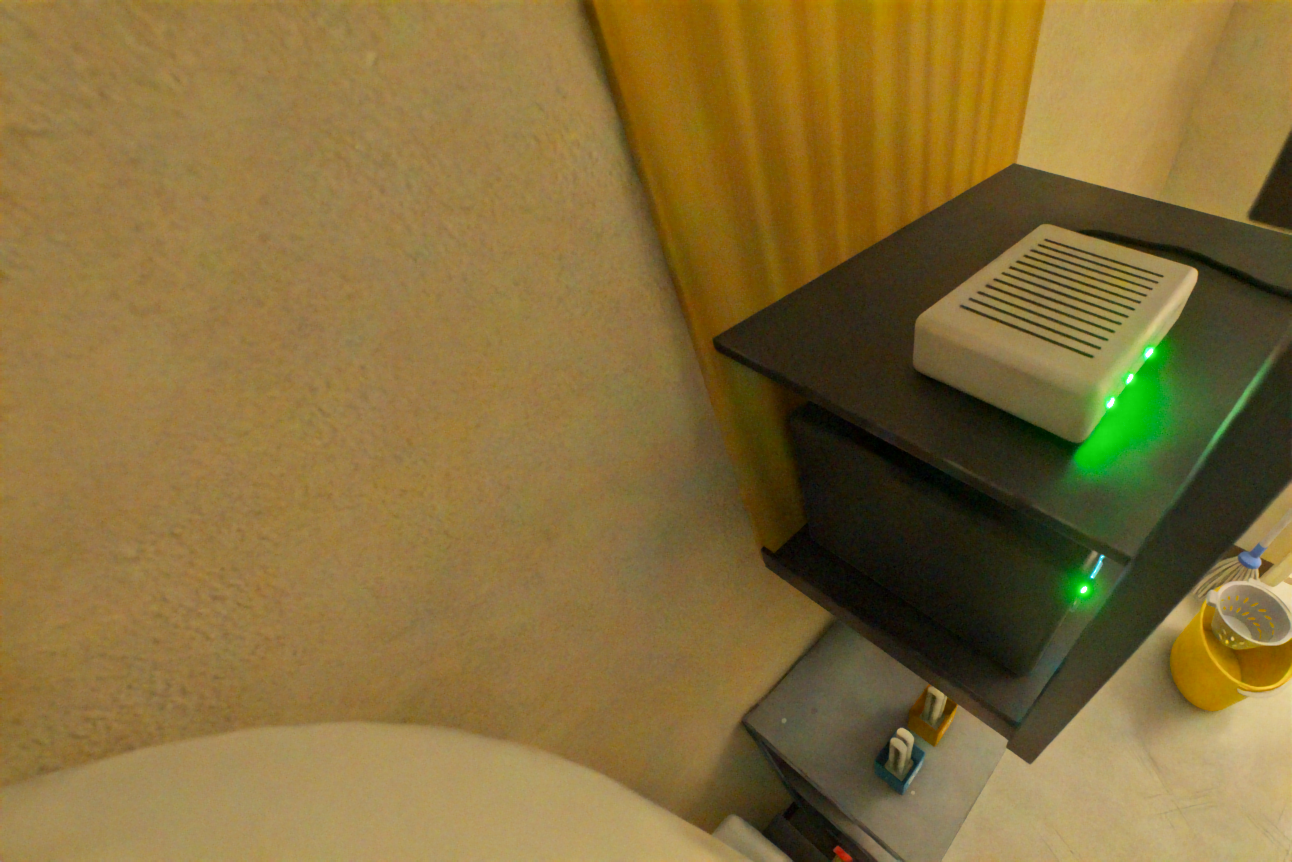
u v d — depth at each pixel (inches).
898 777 31.06
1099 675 13.79
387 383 11.15
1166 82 40.79
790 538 26.98
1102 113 33.95
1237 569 70.01
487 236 11.30
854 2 15.05
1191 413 14.77
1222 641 65.16
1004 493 12.94
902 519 19.88
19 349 7.57
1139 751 63.39
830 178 17.52
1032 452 13.72
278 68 8.17
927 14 17.45
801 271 18.52
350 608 12.68
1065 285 15.14
